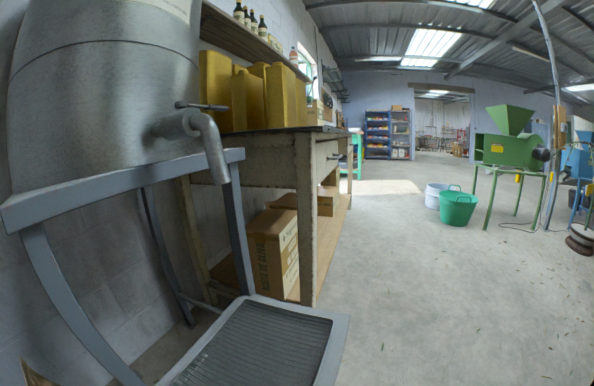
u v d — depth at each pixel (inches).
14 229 2.94
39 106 4.62
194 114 8.44
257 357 13.33
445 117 442.49
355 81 245.34
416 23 99.96
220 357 13.06
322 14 107.06
